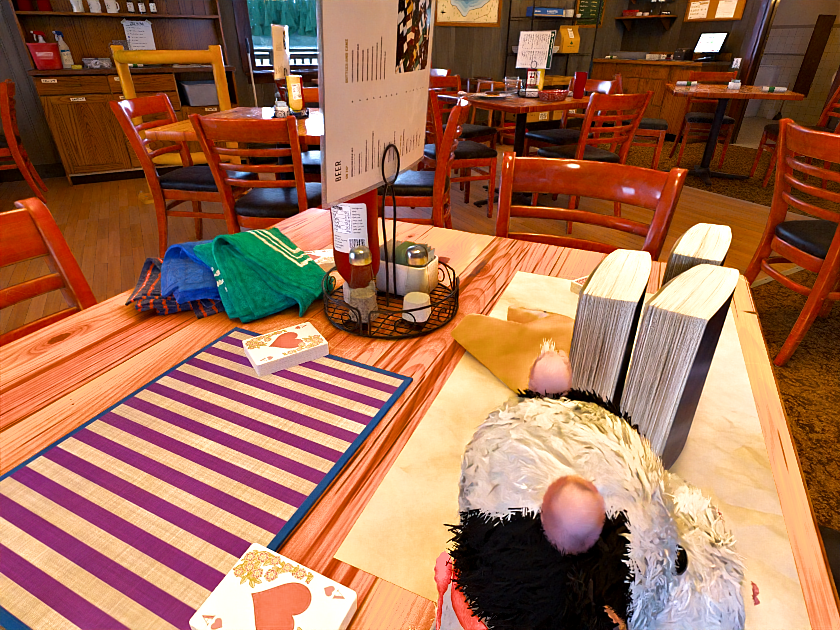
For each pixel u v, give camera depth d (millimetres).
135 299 688
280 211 2109
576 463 179
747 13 5483
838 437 1545
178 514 397
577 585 153
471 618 223
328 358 594
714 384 556
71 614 328
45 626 321
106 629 320
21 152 3619
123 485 423
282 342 594
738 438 480
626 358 409
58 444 466
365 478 436
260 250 716
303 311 683
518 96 3459
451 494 420
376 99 550
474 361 595
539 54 3336
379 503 412
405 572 358
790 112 7864
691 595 185
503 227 1274
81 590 342
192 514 397
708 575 190
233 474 434
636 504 172
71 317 688
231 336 637
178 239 3082
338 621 312
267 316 692
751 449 467
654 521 177
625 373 439
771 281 2555
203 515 397
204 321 679
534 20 6126
